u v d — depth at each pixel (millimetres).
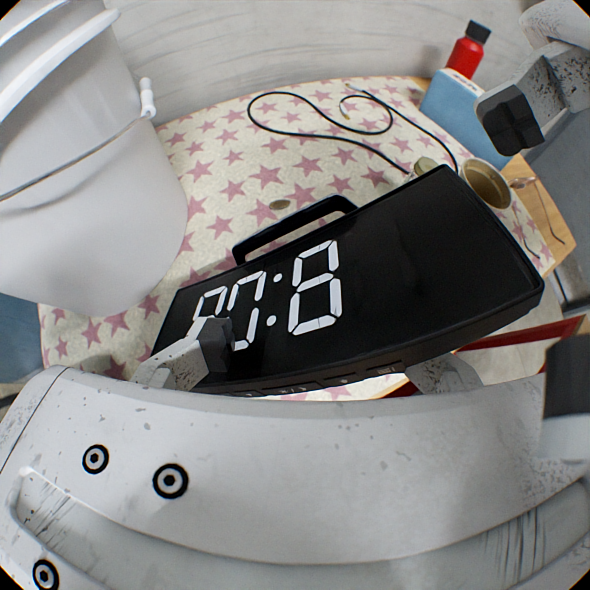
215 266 309
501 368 965
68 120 90
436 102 362
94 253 176
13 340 447
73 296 193
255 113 392
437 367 78
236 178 342
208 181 346
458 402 52
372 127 387
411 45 381
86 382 56
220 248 315
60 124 86
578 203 778
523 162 403
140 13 171
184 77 331
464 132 362
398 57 418
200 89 372
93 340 280
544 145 812
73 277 172
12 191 66
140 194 198
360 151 363
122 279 233
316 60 394
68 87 75
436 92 344
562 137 691
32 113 62
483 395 52
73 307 216
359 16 296
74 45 56
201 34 260
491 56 401
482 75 488
